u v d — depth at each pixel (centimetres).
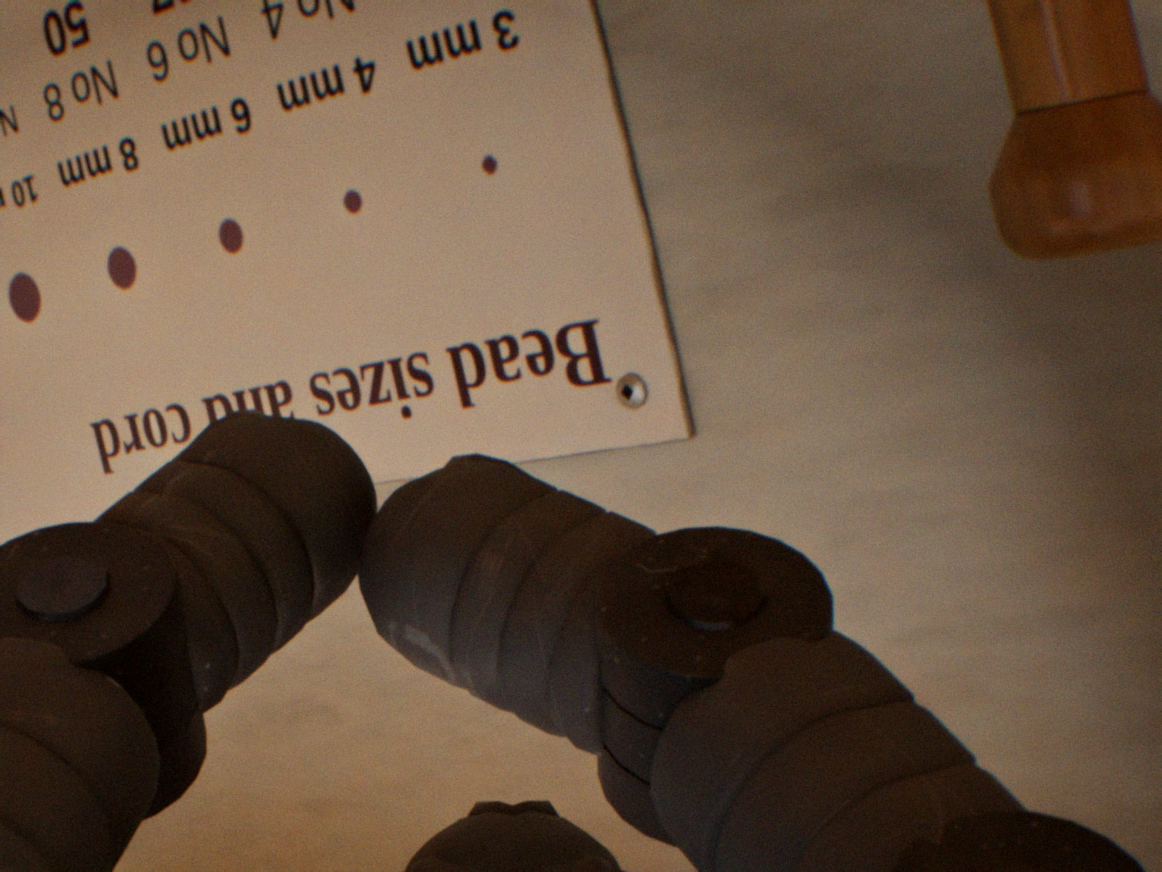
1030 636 31.5
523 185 34.7
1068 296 29.2
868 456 32.4
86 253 42.4
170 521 15.9
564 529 15.6
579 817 38.8
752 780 13.8
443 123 35.4
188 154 39.6
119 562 15.6
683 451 34.7
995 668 32.1
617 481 35.8
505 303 35.8
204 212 39.8
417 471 38.4
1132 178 18.8
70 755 14.6
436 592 15.7
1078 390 29.6
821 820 13.4
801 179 31.5
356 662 41.3
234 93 38.3
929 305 30.8
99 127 40.9
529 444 36.5
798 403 32.9
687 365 34.0
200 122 39.1
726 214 32.6
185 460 16.7
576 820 38.9
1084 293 29.0
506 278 35.6
